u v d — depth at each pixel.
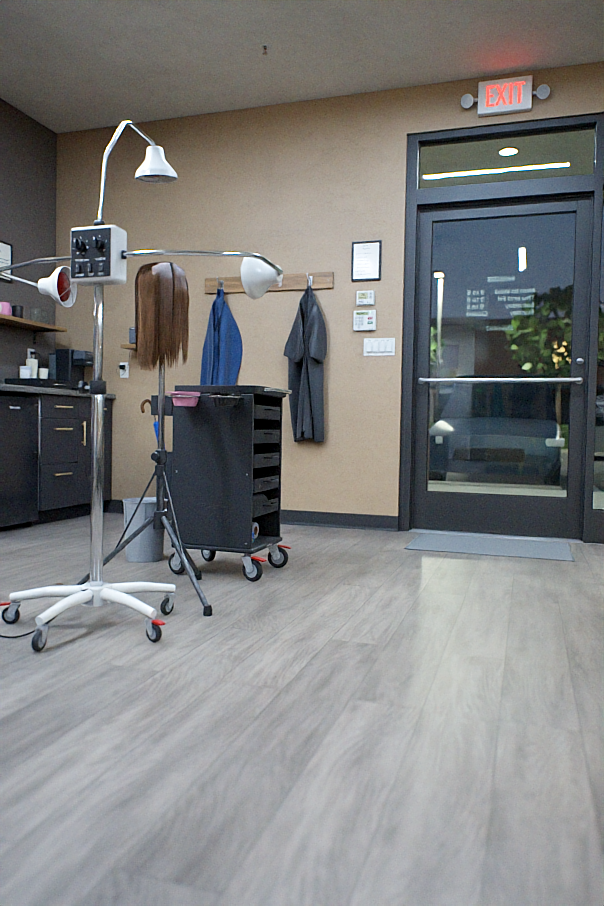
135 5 3.660
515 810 1.237
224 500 3.018
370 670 1.939
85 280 2.251
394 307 4.542
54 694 1.724
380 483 4.602
